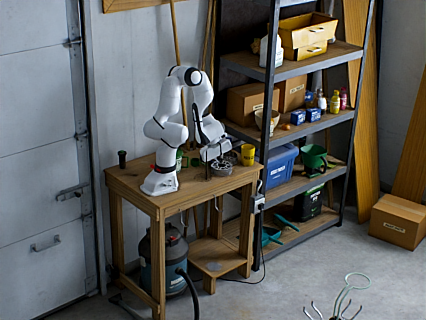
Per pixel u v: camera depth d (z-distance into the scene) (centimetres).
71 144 355.8
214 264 417.9
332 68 502.0
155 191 357.1
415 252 466.5
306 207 472.9
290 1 362.6
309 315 401.1
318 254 460.2
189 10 384.0
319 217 486.1
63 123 347.1
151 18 367.5
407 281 435.4
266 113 385.5
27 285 371.9
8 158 332.5
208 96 360.5
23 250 360.8
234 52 413.2
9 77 316.2
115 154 386.8
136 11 358.8
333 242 474.5
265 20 422.5
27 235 358.9
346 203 525.9
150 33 370.9
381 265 450.8
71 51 333.8
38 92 330.0
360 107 477.2
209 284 412.7
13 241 354.0
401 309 409.2
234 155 399.4
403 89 501.3
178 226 449.1
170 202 350.3
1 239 348.3
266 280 431.3
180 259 392.3
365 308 408.9
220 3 388.4
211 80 408.8
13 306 370.6
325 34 410.6
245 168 389.0
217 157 401.0
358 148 482.2
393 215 465.2
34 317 384.3
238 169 387.5
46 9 316.0
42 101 333.5
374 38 491.9
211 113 418.4
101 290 409.2
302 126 420.9
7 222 346.8
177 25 382.1
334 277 436.7
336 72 507.5
